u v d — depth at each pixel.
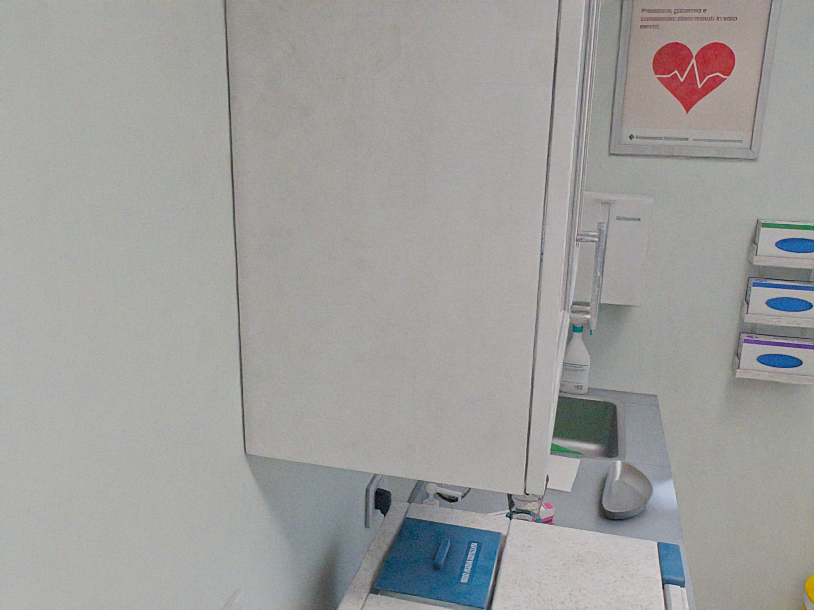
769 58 2.049
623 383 2.409
